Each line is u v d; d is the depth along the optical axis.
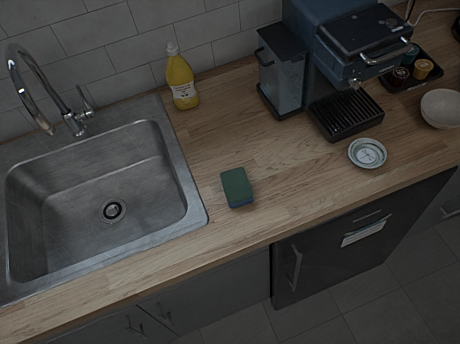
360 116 1.010
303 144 0.993
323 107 0.997
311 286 1.455
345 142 0.983
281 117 1.020
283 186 0.929
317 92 0.987
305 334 1.569
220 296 1.230
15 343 0.787
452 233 1.741
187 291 1.063
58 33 0.919
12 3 0.828
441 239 1.732
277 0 1.083
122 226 1.105
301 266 1.164
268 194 0.921
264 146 1.003
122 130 1.101
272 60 0.903
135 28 0.985
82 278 0.850
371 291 1.637
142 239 0.886
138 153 1.196
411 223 1.262
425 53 1.091
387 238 1.302
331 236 1.033
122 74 1.082
